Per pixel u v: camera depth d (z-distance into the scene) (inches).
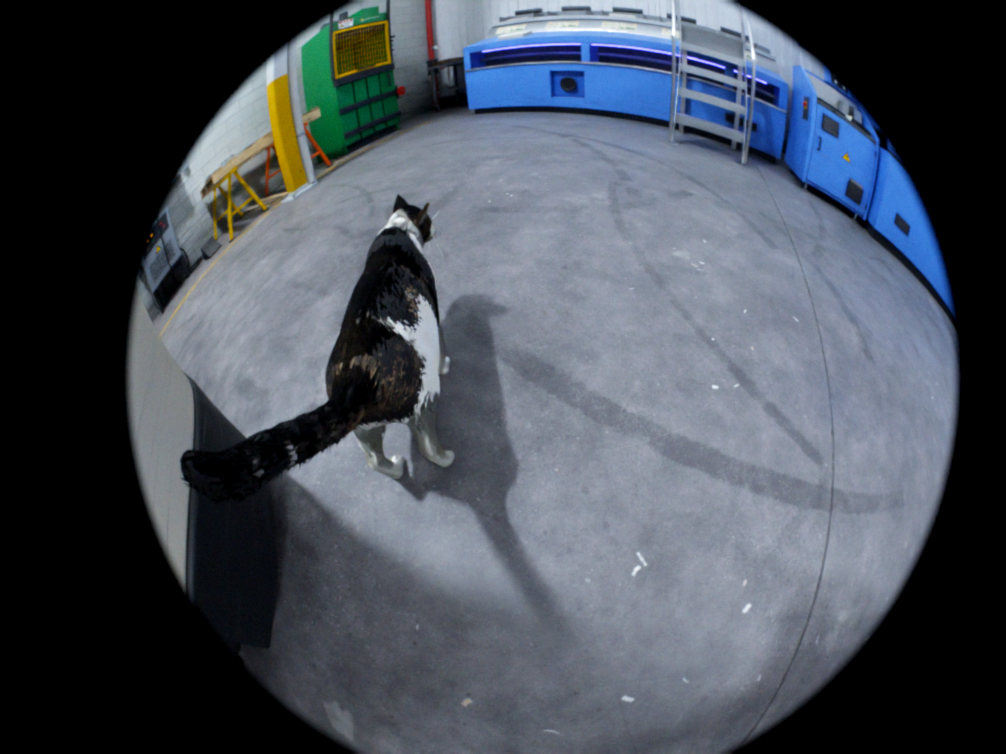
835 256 39.31
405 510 19.41
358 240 41.63
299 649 11.69
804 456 19.80
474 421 23.33
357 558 17.13
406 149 78.49
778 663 10.43
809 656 9.62
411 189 52.32
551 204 43.15
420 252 21.35
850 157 41.93
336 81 66.78
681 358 25.99
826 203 60.55
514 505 19.69
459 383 25.32
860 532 14.58
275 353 28.73
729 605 14.45
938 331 29.53
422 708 10.86
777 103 59.44
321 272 37.50
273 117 45.14
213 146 45.55
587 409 23.59
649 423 22.68
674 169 55.77
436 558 17.58
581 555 17.64
